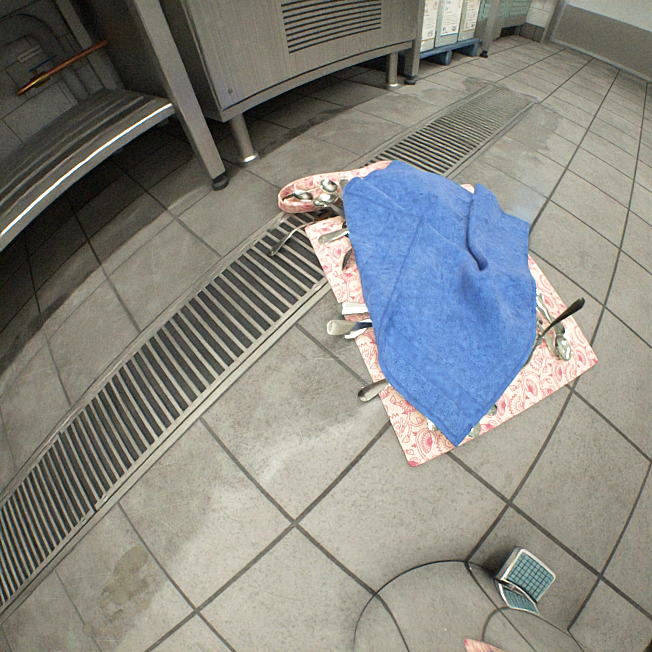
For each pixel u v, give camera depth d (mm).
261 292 471
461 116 687
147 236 559
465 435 334
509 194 532
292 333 432
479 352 369
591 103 779
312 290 460
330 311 443
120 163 739
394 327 393
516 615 147
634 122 727
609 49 1044
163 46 305
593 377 360
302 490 340
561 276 439
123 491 345
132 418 391
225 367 416
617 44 992
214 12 306
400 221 454
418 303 401
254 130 707
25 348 470
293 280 470
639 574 228
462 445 346
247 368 415
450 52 847
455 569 254
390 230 457
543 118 694
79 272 542
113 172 720
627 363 360
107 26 437
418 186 462
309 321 438
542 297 383
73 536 313
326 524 320
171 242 540
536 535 282
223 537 317
